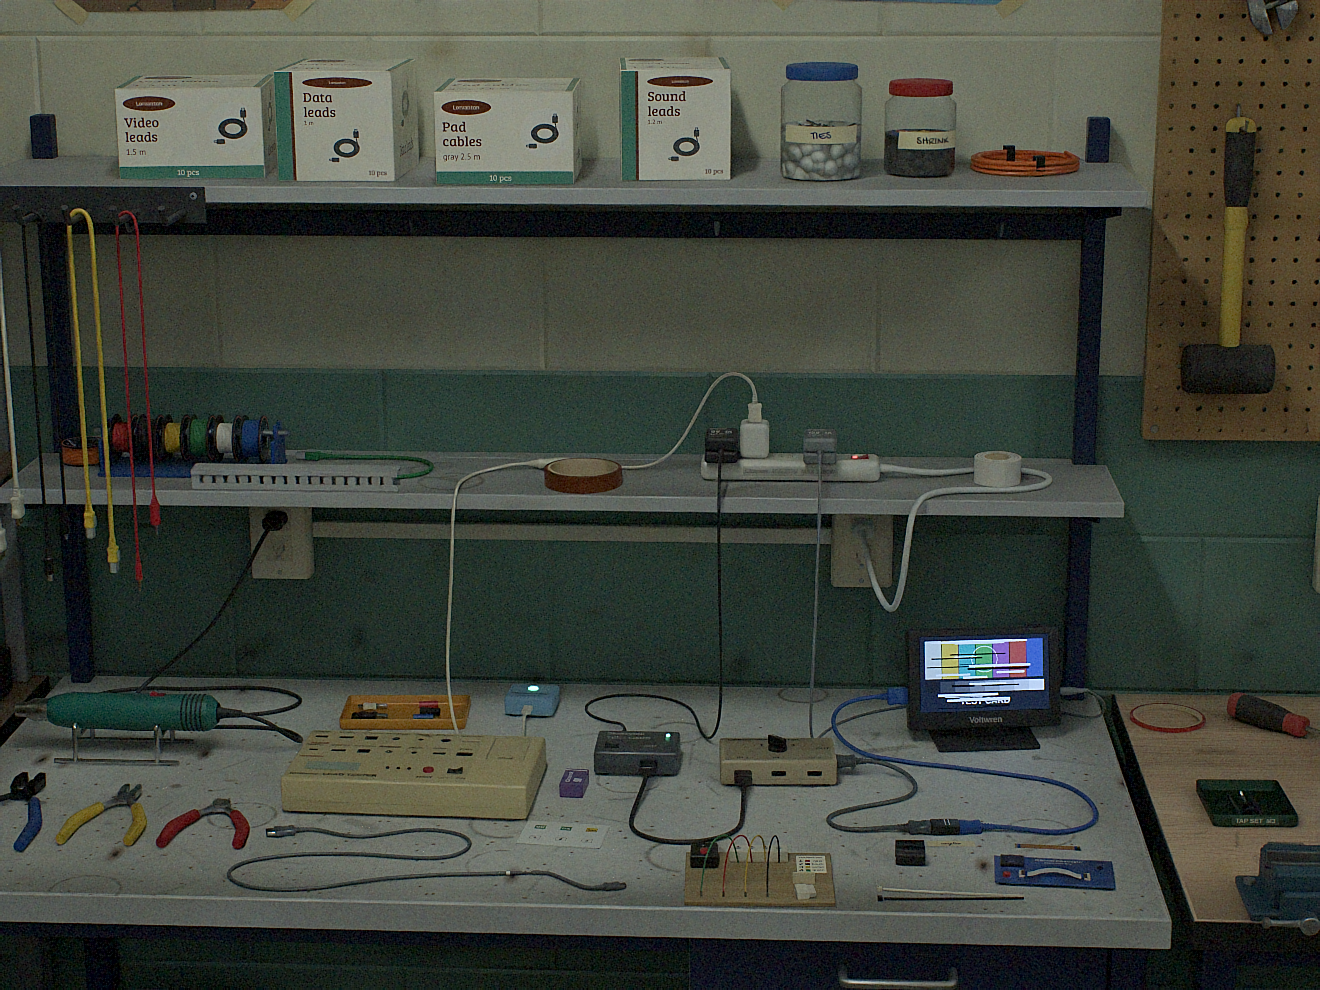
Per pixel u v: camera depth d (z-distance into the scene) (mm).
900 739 2792
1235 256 2729
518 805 2555
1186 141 2733
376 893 2389
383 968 3111
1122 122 2762
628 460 2863
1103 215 2667
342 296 2875
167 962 3128
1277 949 2322
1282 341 2787
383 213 2816
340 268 2866
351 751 2649
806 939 2351
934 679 2767
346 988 3121
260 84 2644
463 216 2811
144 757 2748
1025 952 2371
